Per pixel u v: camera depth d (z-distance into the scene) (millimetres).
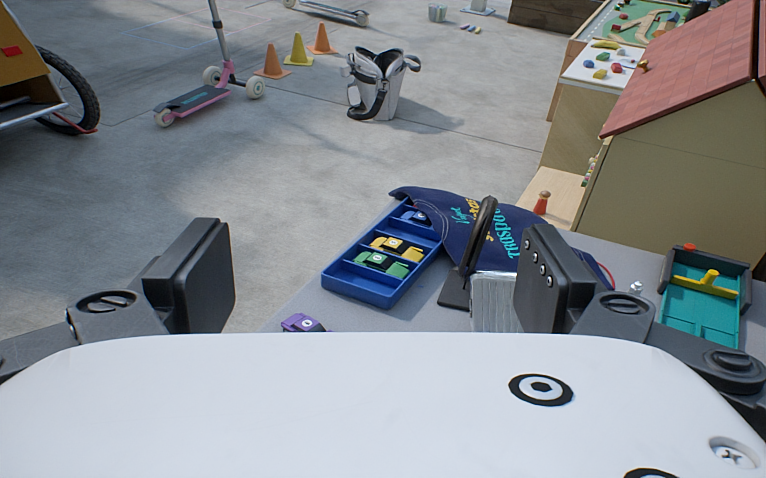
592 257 885
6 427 73
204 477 63
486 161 2584
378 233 883
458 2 4676
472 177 2458
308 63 3306
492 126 2884
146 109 2665
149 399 77
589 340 99
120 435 70
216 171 2303
